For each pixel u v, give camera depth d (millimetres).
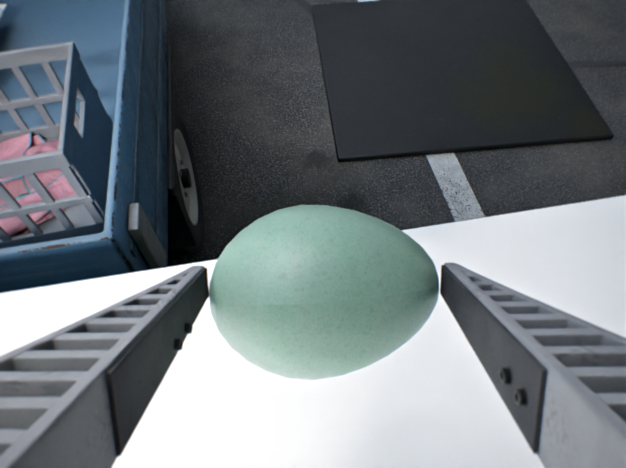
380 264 142
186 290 137
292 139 1746
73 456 77
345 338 138
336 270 137
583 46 2038
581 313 335
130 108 789
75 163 760
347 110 1797
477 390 305
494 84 1868
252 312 138
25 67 1202
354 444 288
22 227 868
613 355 92
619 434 66
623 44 2040
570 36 2081
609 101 1833
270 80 1946
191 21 2206
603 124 1727
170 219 1069
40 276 638
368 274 139
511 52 1985
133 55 872
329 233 143
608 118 1778
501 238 372
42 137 1024
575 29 2111
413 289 147
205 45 2095
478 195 1578
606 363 92
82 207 917
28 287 653
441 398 303
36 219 880
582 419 75
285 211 154
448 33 2071
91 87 936
